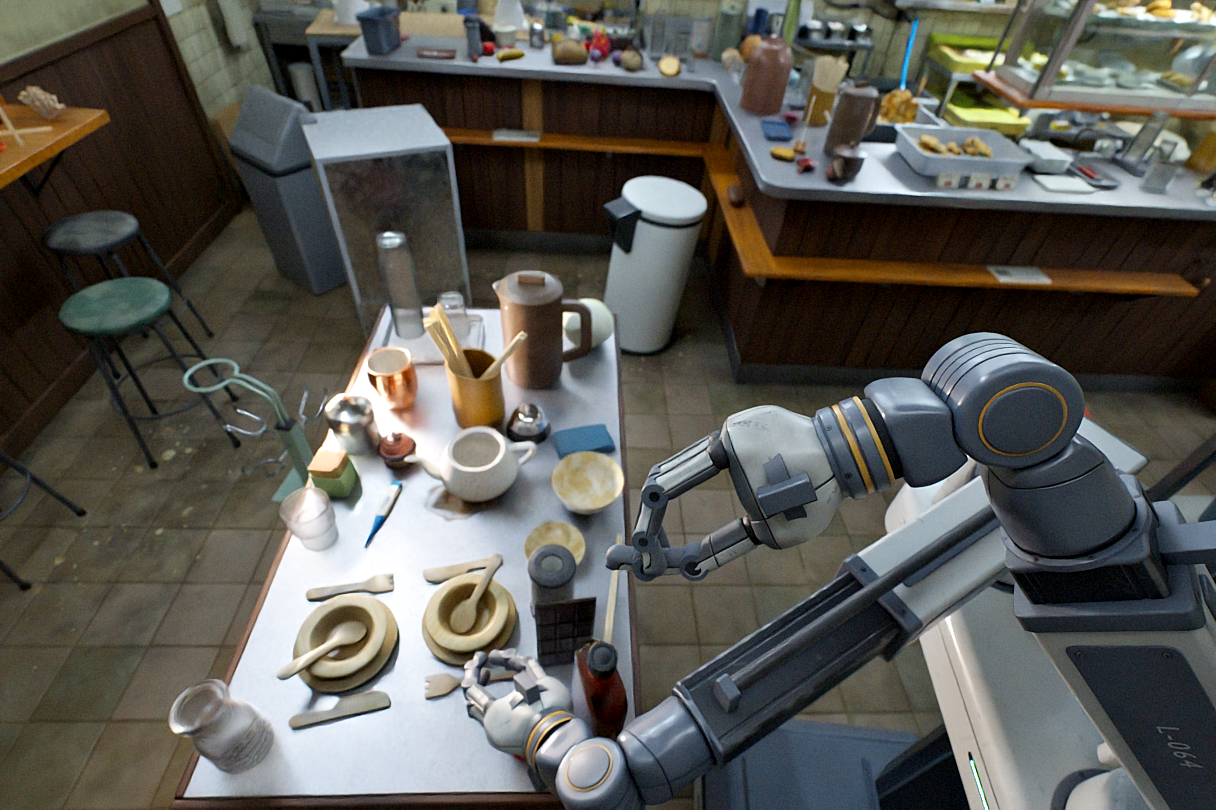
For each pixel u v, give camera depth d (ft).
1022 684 2.111
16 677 5.227
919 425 1.060
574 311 3.623
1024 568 1.178
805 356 8.439
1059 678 2.136
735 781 4.273
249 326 8.886
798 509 1.151
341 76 10.961
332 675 2.429
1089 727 2.020
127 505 6.545
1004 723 2.011
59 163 7.390
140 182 8.765
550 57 8.952
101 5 7.980
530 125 9.465
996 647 2.204
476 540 3.061
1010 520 1.157
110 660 5.381
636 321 8.514
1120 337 8.353
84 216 7.055
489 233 10.762
